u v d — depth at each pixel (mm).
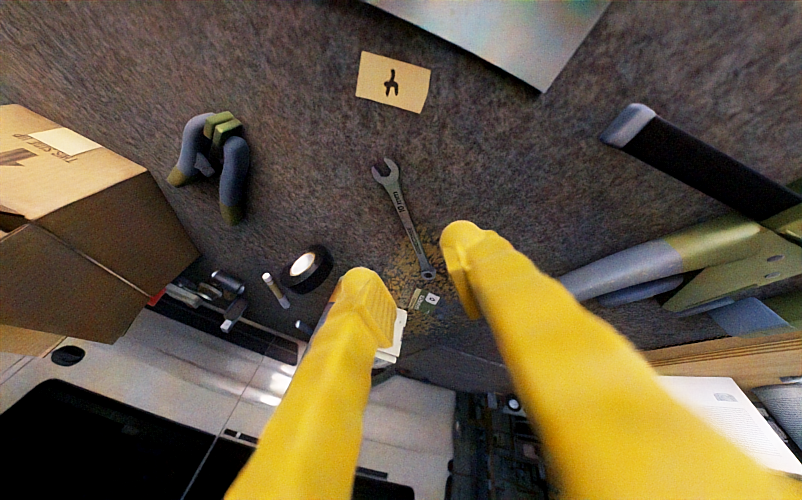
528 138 117
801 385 221
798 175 92
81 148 192
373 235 219
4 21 123
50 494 1424
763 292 152
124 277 249
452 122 122
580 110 100
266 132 153
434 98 114
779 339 186
